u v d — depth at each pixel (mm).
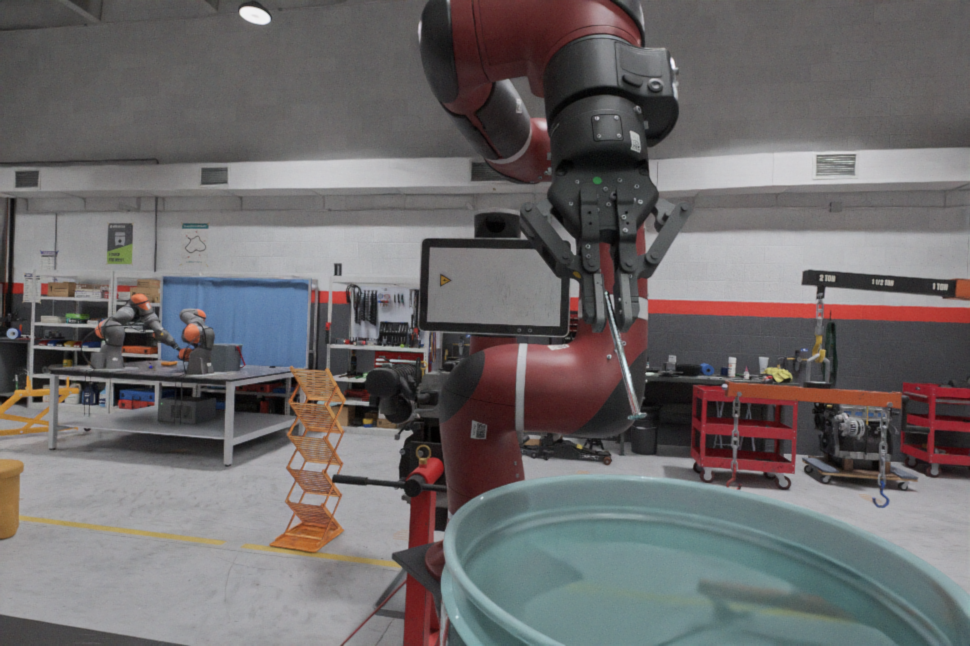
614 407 741
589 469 4881
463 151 6488
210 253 7123
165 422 5164
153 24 7288
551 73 423
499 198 6406
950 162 5156
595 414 743
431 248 886
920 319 5584
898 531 3590
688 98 6011
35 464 4405
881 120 5653
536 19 443
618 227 375
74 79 7523
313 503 3719
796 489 4485
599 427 753
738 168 5526
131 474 4229
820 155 5449
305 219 6870
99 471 4278
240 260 7041
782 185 5464
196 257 7161
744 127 5902
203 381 4540
